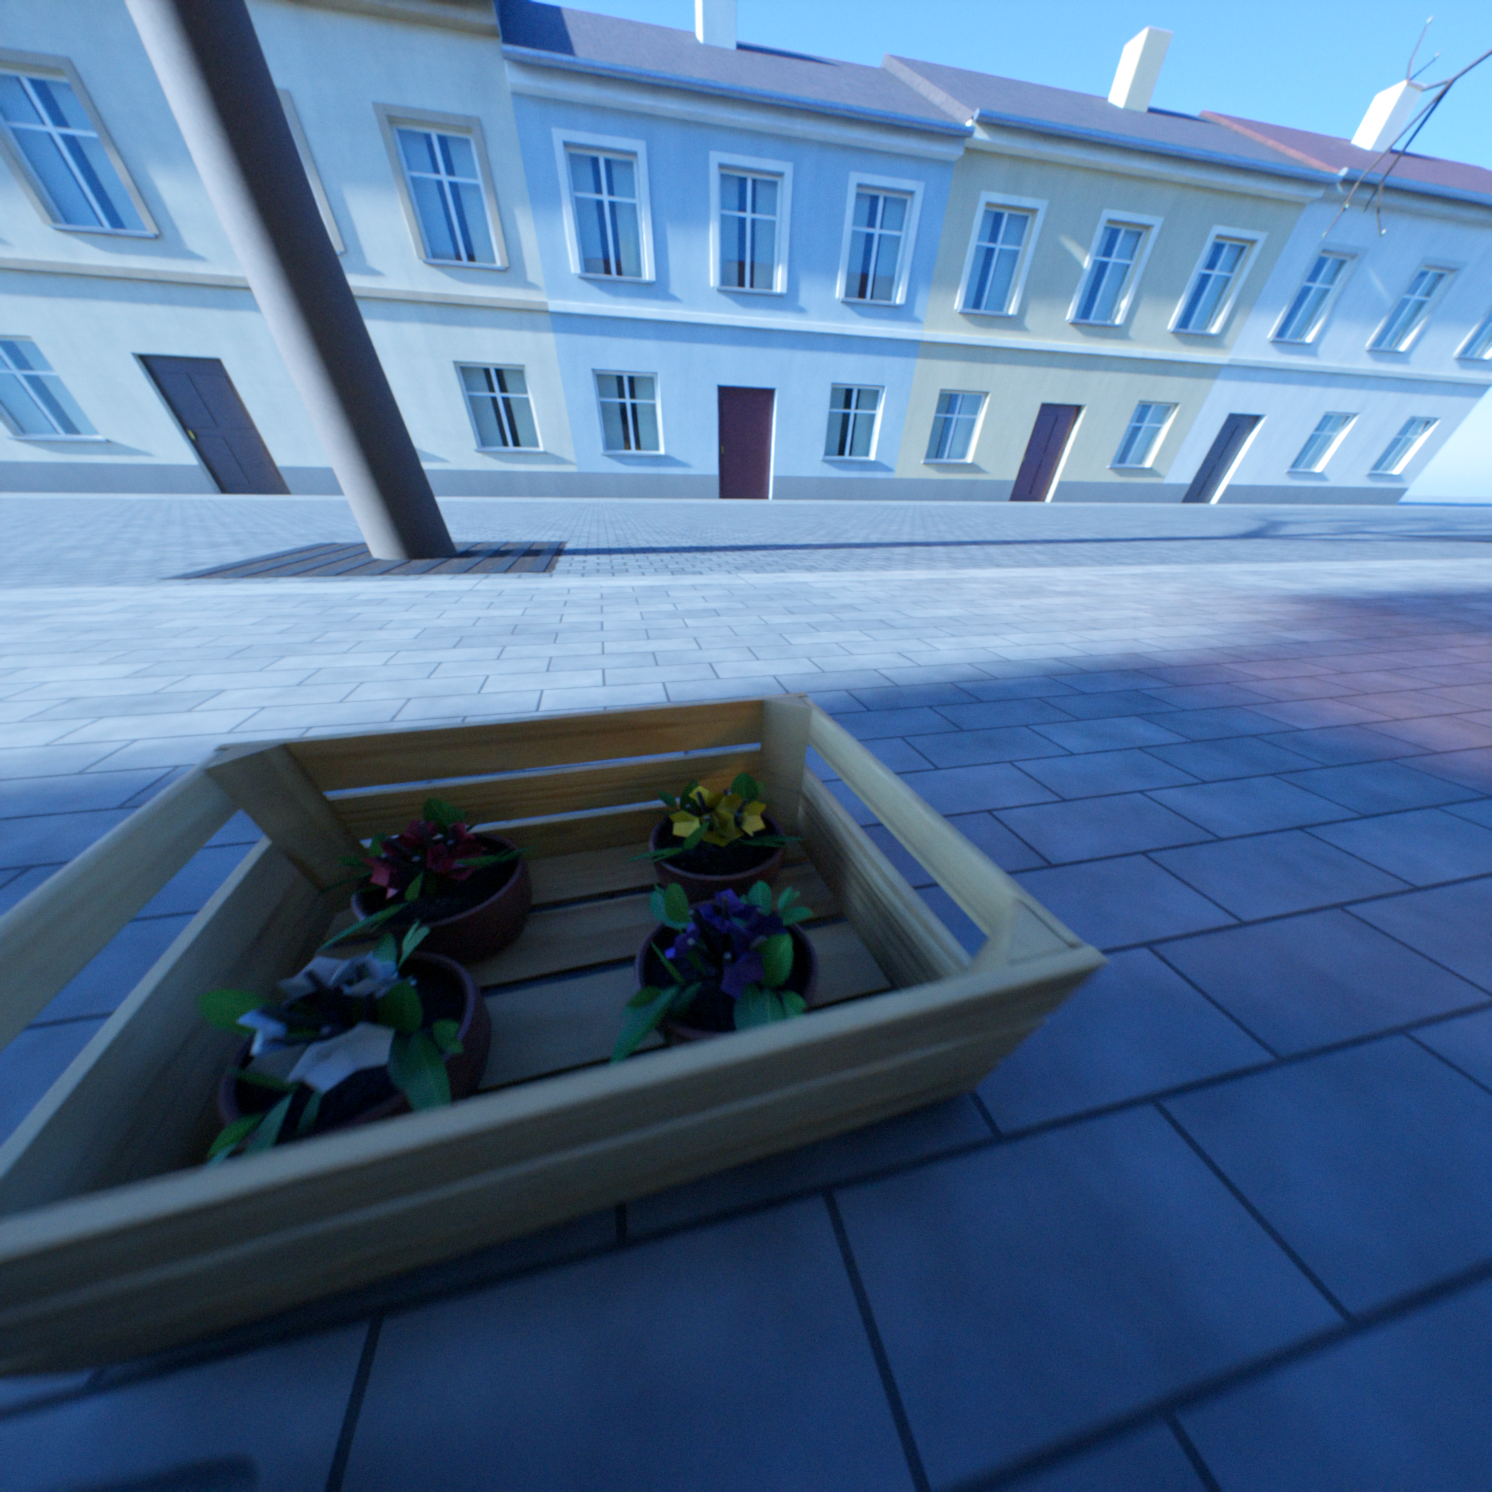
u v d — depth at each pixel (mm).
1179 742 719
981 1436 192
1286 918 426
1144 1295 226
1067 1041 329
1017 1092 300
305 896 369
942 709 813
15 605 1349
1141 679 954
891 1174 264
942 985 177
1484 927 420
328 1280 199
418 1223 179
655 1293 224
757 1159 269
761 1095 185
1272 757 683
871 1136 279
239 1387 199
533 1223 225
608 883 441
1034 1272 232
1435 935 412
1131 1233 244
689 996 272
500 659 1005
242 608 1356
